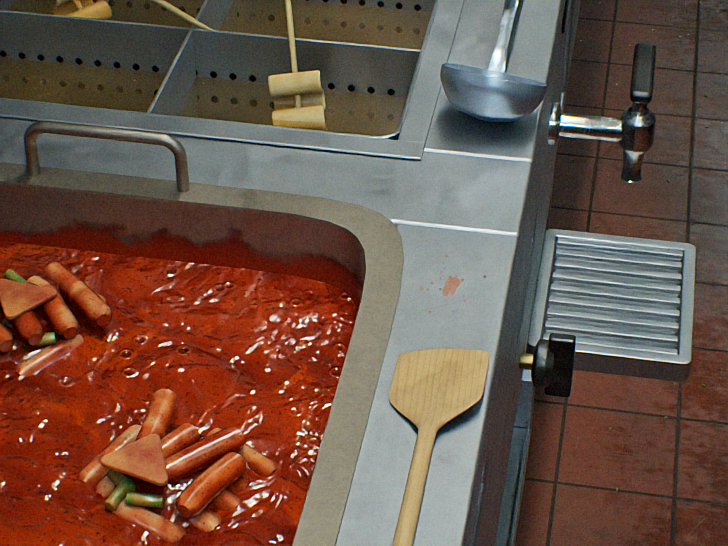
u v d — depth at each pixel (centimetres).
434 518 96.4
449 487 98.4
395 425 102.4
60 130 119.5
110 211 121.7
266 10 154.7
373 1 152.2
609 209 265.5
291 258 121.1
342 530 95.6
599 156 277.1
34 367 113.5
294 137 126.5
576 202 266.9
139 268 122.4
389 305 111.0
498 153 125.5
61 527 102.4
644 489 217.4
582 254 173.5
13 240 124.6
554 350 146.1
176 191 121.0
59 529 102.3
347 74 140.3
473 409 103.6
